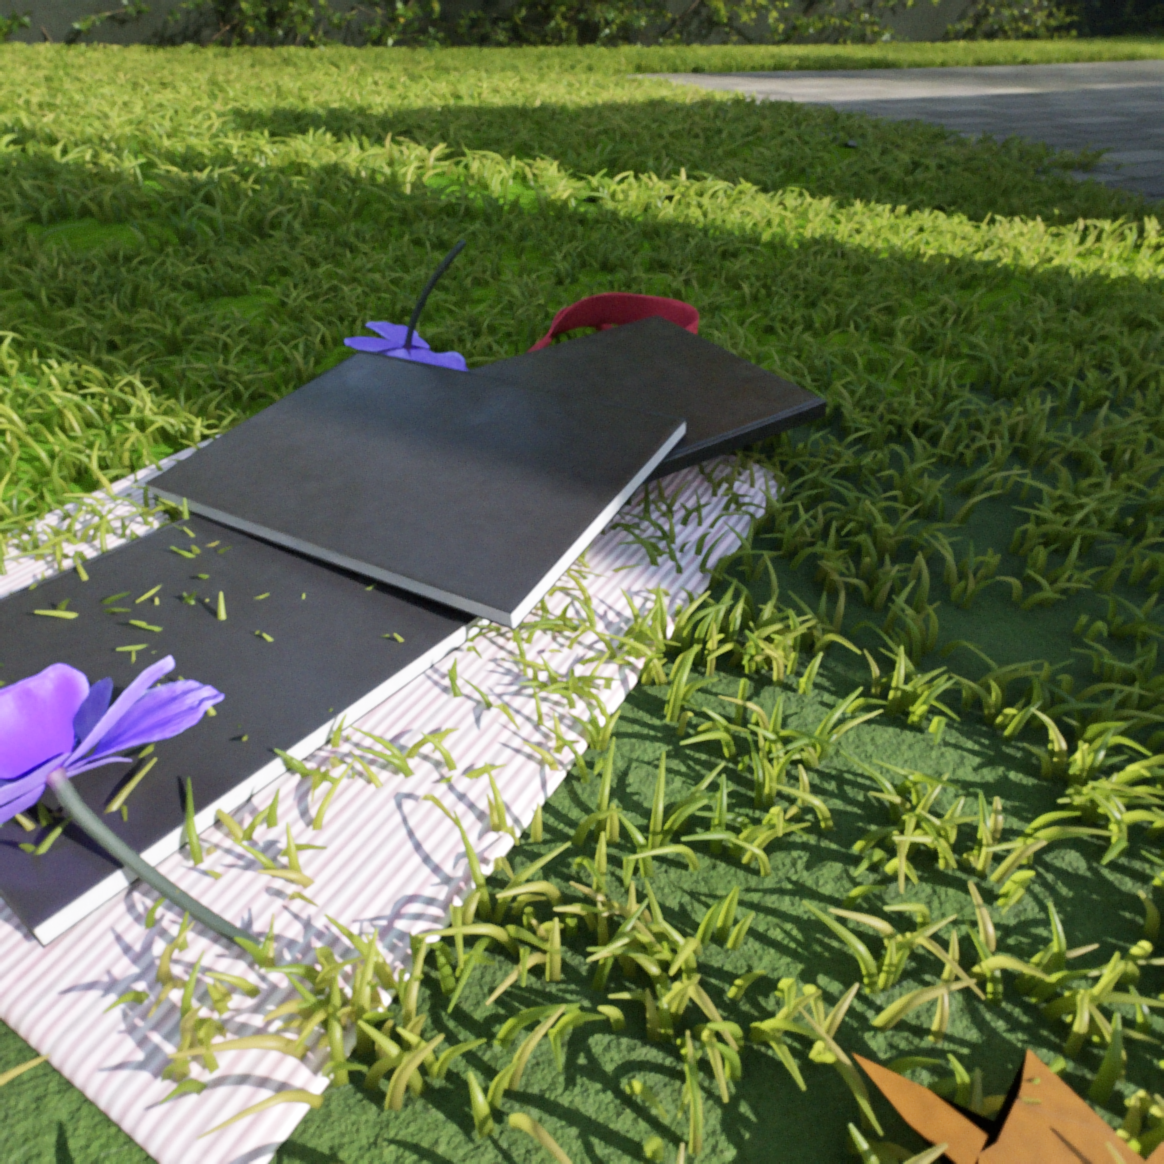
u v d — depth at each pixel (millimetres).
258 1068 216
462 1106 214
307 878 254
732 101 1965
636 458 403
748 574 403
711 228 954
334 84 2106
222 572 369
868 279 784
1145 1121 214
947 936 254
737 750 316
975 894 247
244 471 420
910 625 350
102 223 984
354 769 292
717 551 418
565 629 349
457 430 436
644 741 319
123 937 242
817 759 310
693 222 995
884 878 271
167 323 650
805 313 714
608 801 295
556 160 1344
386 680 314
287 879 257
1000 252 883
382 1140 207
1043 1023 234
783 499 455
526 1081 219
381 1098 215
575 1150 206
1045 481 496
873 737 322
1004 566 421
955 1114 195
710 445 430
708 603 391
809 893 266
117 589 358
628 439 417
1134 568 404
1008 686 347
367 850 266
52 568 386
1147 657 344
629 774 305
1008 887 262
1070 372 616
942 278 830
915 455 497
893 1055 226
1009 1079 221
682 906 261
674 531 415
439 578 343
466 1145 207
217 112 1644
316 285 759
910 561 423
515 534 362
